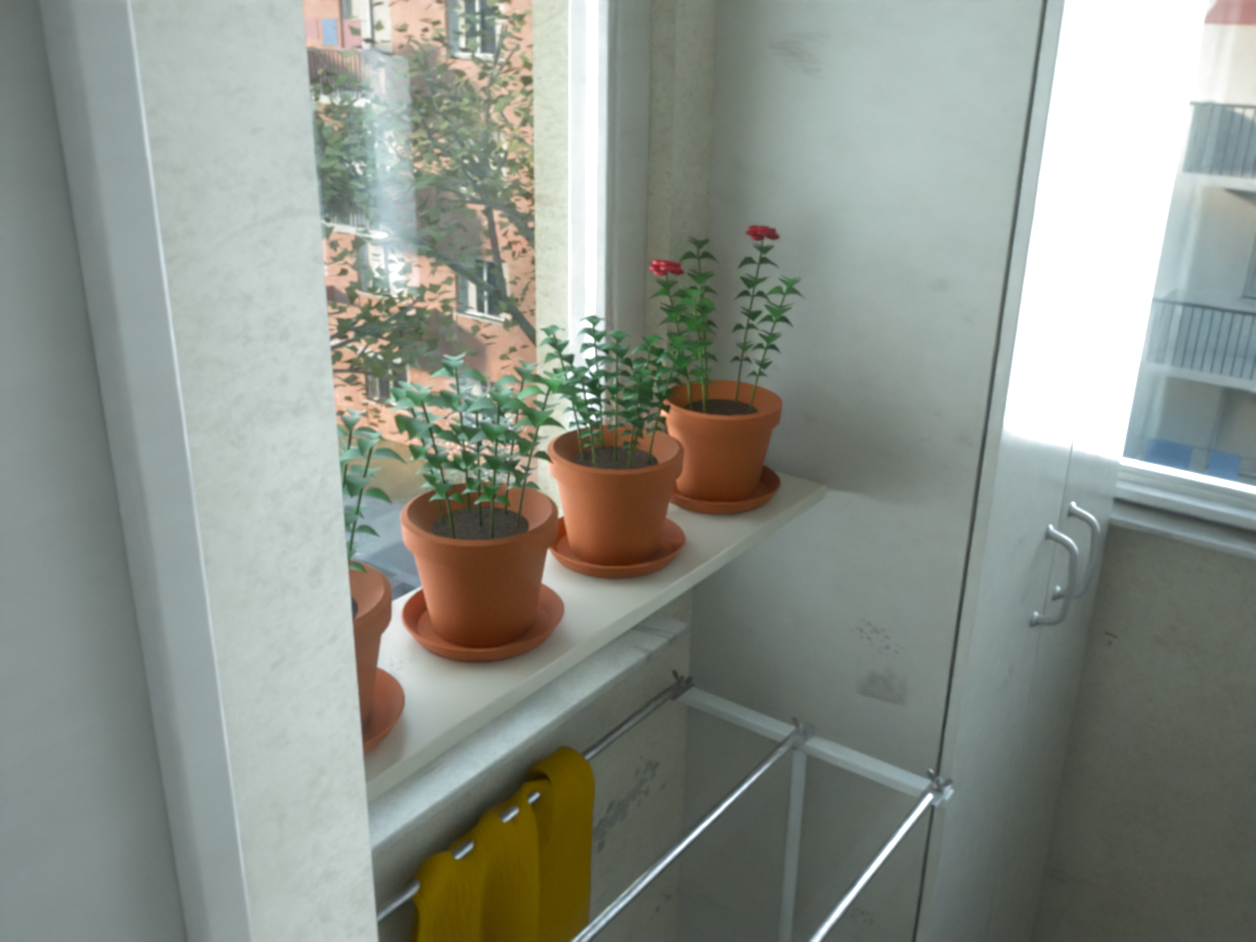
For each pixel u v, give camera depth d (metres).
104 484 0.273
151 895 0.313
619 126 1.275
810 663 1.512
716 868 1.724
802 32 1.267
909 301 1.286
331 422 0.405
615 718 1.508
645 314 1.402
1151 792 1.987
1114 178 1.395
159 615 0.283
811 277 1.348
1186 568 1.843
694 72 1.312
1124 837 2.041
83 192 0.246
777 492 1.374
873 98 1.243
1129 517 1.836
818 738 1.439
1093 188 1.334
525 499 1.068
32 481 0.259
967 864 1.614
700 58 1.315
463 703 0.959
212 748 0.305
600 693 1.366
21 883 0.280
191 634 0.291
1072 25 1.144
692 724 1.666
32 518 0.261
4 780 0.271
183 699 0.294
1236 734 1.874
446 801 1.176
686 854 1.752
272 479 0.390
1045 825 2.006
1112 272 1.491
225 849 0.317
